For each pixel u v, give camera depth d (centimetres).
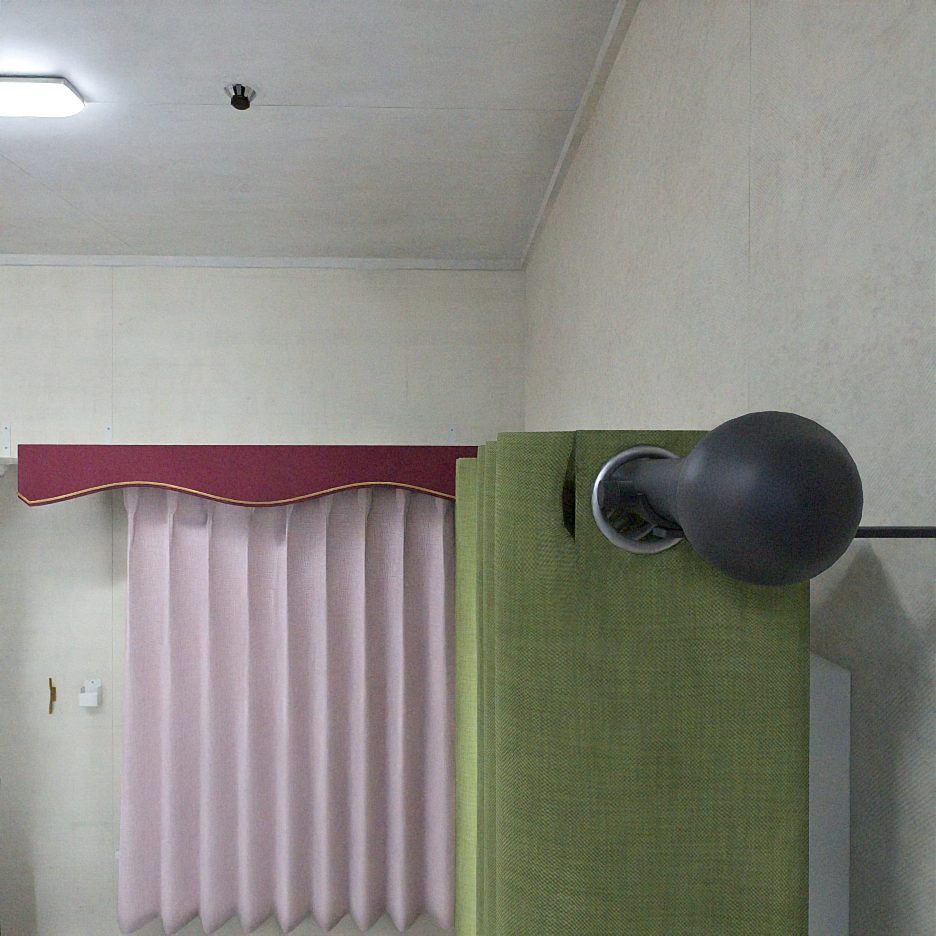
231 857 199.6
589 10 96.8
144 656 196.1
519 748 35.3
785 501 19.0
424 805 201.8
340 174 151.0
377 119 127.2
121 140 135.5
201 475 185.7
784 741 33.8
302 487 186.5
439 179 153.5
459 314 213.4
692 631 34.3
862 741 42.5
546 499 34.6
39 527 210.2
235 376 211.6
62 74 112.8
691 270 71.8
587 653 34.4
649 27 86.5
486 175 151.3
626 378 96.9
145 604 196.8
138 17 98.5
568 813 34.5
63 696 210.8
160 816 199.7
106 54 107.4
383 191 160.2
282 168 148.0
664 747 34.3
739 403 60.1
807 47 49.0
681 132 74.8
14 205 169.2
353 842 199.6
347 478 186.8
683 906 34.2
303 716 198.8
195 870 199.9
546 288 171.2
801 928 33.6
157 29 101.2
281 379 212.0
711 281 66.4
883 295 40.6
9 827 210.6
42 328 209.8
